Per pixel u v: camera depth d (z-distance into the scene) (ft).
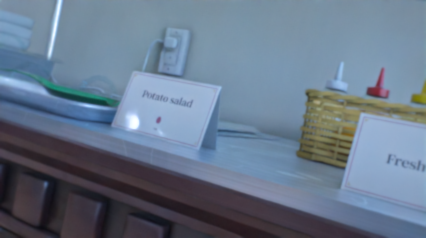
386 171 0.858
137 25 3.810
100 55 3.986
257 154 1.274
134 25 3.826
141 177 0.895
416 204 0.815
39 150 1.076
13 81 1.736
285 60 3.151
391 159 0.862
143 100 1.157
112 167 0.932
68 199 1.107
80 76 4.084
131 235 1.007
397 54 2.800
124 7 3.893
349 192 0.855
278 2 3.208
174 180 0.857
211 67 3.434
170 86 1.139
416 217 0.718
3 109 1.126
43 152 1.070
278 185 0.767
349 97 1.407
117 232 1.072
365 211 0.697
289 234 0.766
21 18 3.654
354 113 1.406
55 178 1.183
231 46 3.364
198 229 0.928
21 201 1.188
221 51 3.402
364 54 2.896
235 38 3.353
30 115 1.077
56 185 1.179
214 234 0.908
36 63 3.187
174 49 3.516
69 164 1.036
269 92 3.191
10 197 1.262
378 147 0.881
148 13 3.763
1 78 1.772
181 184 0.849
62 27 4.242
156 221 1.003
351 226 0.704
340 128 1.428
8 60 2.970
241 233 0.858
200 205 0.854
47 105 1.160
